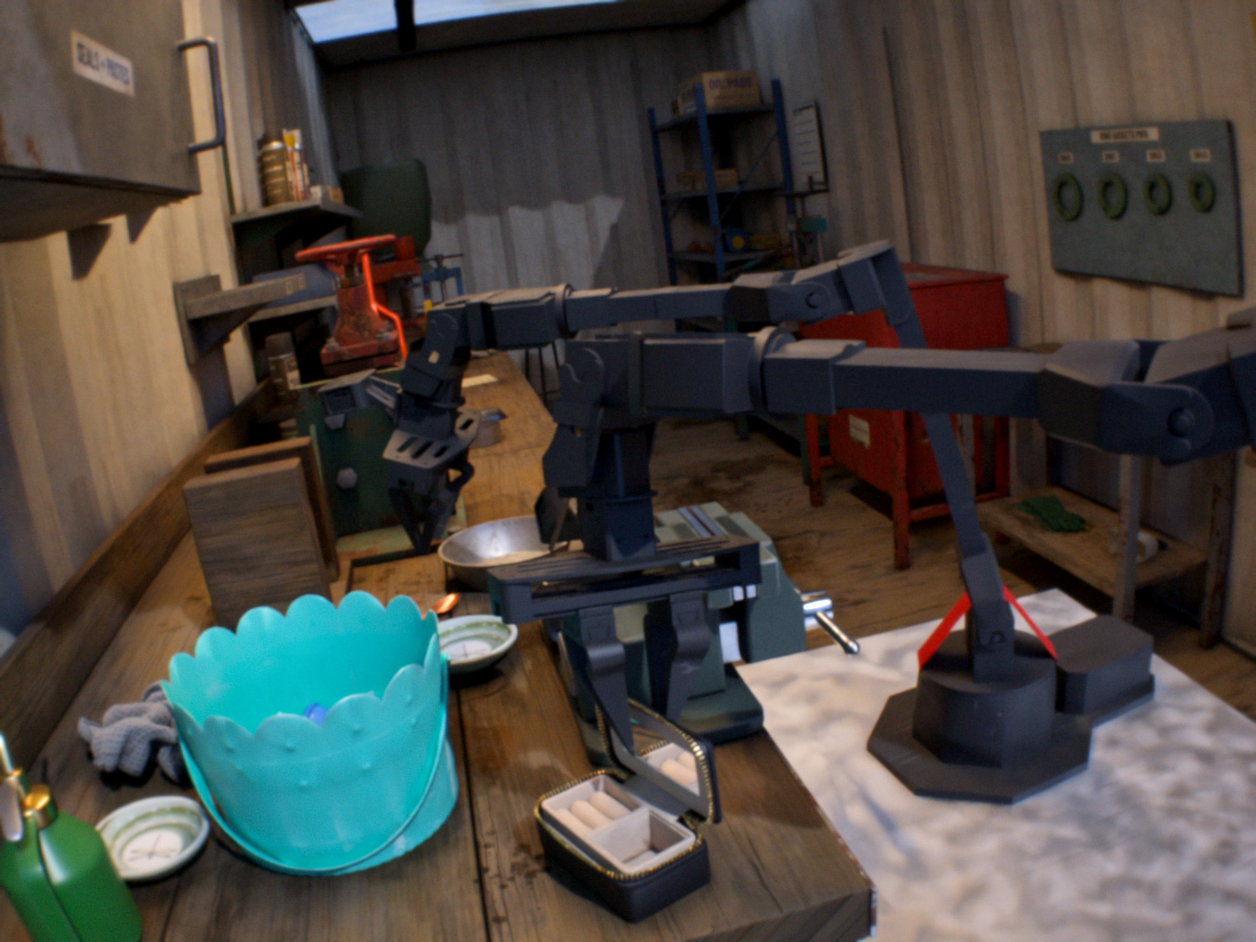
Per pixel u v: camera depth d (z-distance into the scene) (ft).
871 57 11.808
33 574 2.749
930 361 1.334
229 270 6.698
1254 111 5.823
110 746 2.042
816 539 11.376
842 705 2.953
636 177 18.671
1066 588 9.016
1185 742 2.355
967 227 10.636
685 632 1.697
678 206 18.785
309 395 3.733
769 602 2.245
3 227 2.303
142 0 2.370
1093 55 7.527
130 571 3.489
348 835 1.776
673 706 1.738
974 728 2.424
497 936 1.589
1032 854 2.086
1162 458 1.058
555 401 1.675
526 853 1.829
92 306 3.920
